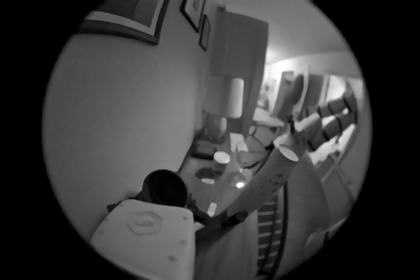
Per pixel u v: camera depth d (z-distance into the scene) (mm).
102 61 62
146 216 68
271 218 735
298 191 337
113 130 119
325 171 1018
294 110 1507
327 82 713
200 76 589
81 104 52
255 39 599
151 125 232
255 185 188
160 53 180
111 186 107
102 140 97
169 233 52
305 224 152
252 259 107
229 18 514
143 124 200
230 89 499
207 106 584
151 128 234
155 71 190
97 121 84
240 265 93
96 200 64
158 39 136
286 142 398
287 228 180
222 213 300
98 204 65
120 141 137
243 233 217
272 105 2894
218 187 413
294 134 384
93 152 79
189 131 615
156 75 199
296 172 468
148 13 74
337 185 330
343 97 150
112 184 111
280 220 675
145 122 206
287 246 100
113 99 107
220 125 670
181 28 205
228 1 502
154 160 268
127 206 71
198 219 104
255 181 193
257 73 754
